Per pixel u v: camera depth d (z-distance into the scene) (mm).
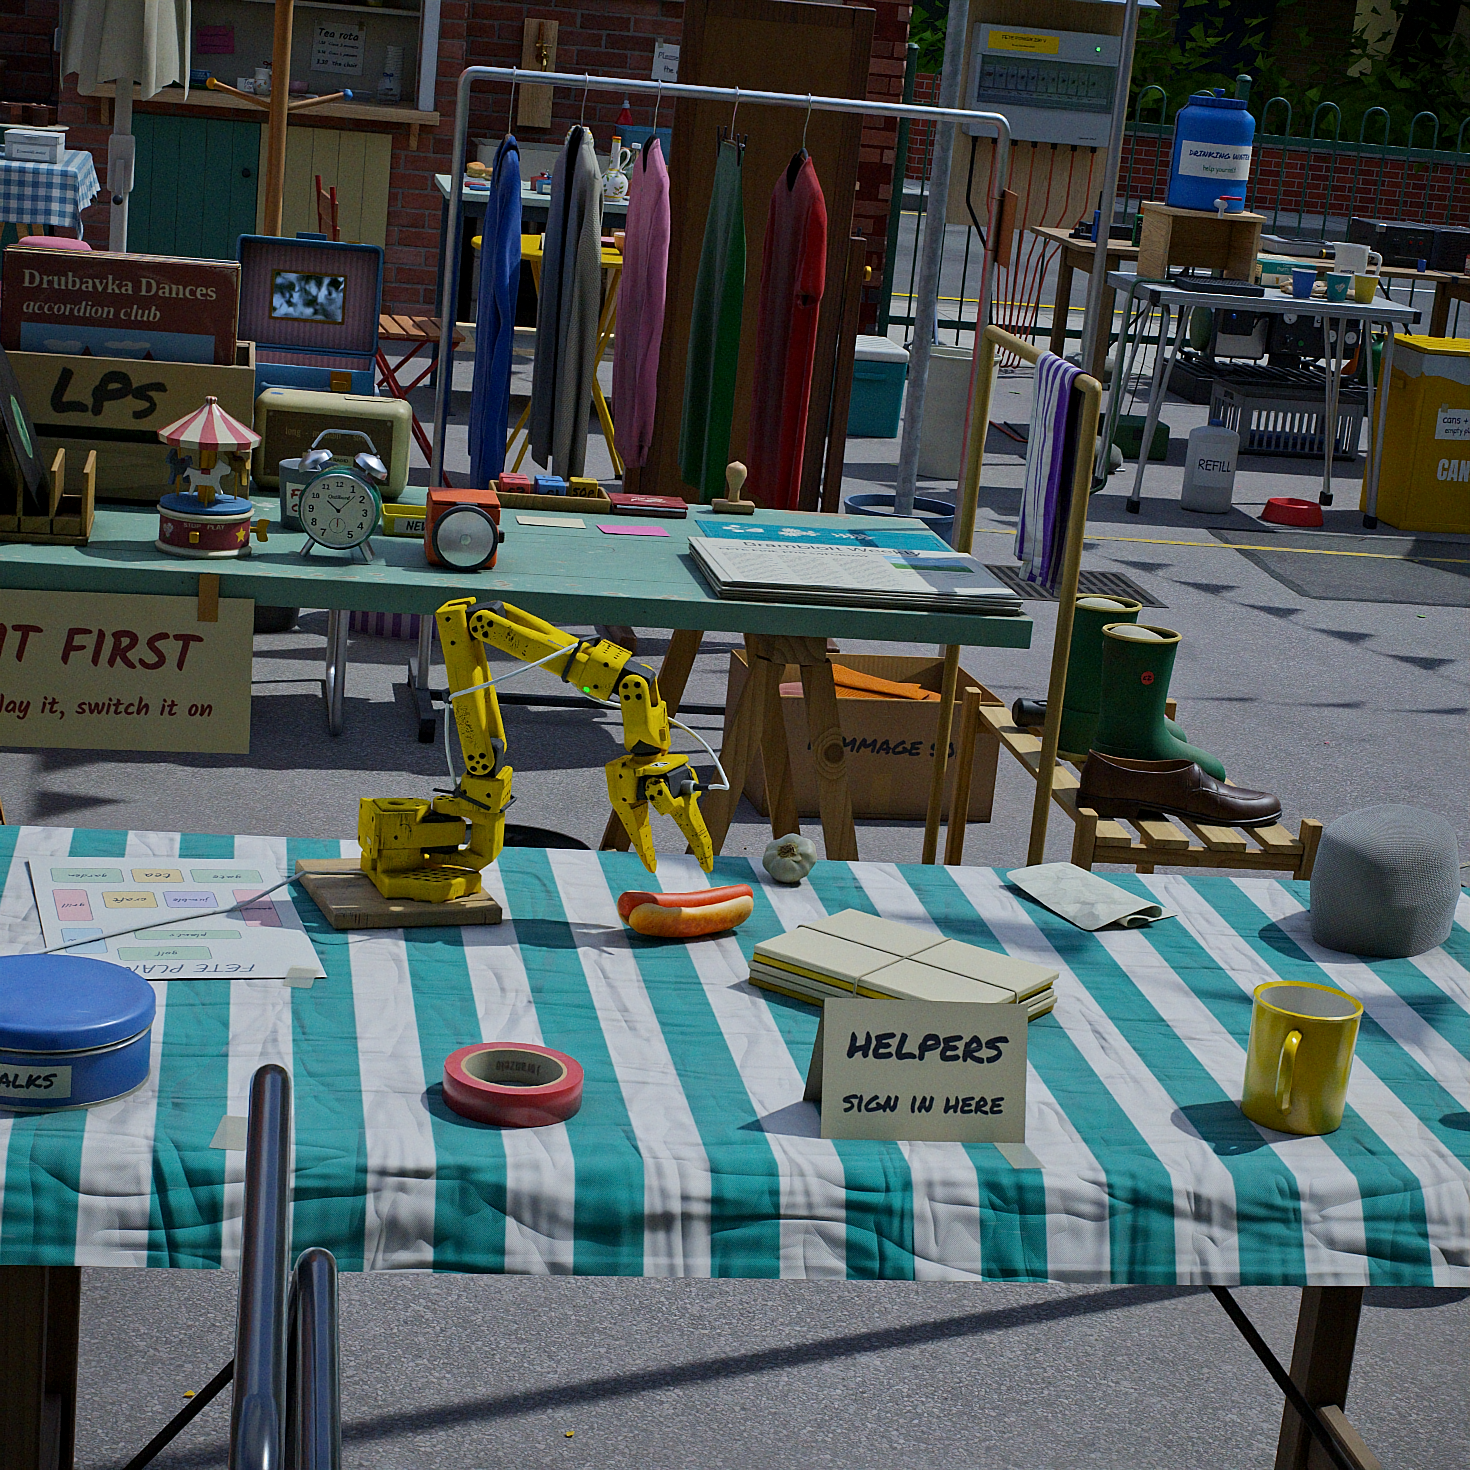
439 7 11167
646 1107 2053
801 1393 3224
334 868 2467
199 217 11296
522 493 4157
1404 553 8946
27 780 5219
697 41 6416
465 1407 3119
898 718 5449
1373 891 2530
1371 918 2535
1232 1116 2144
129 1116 1950
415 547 3810
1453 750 6485
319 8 11746
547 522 4062
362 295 5760
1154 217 9282
